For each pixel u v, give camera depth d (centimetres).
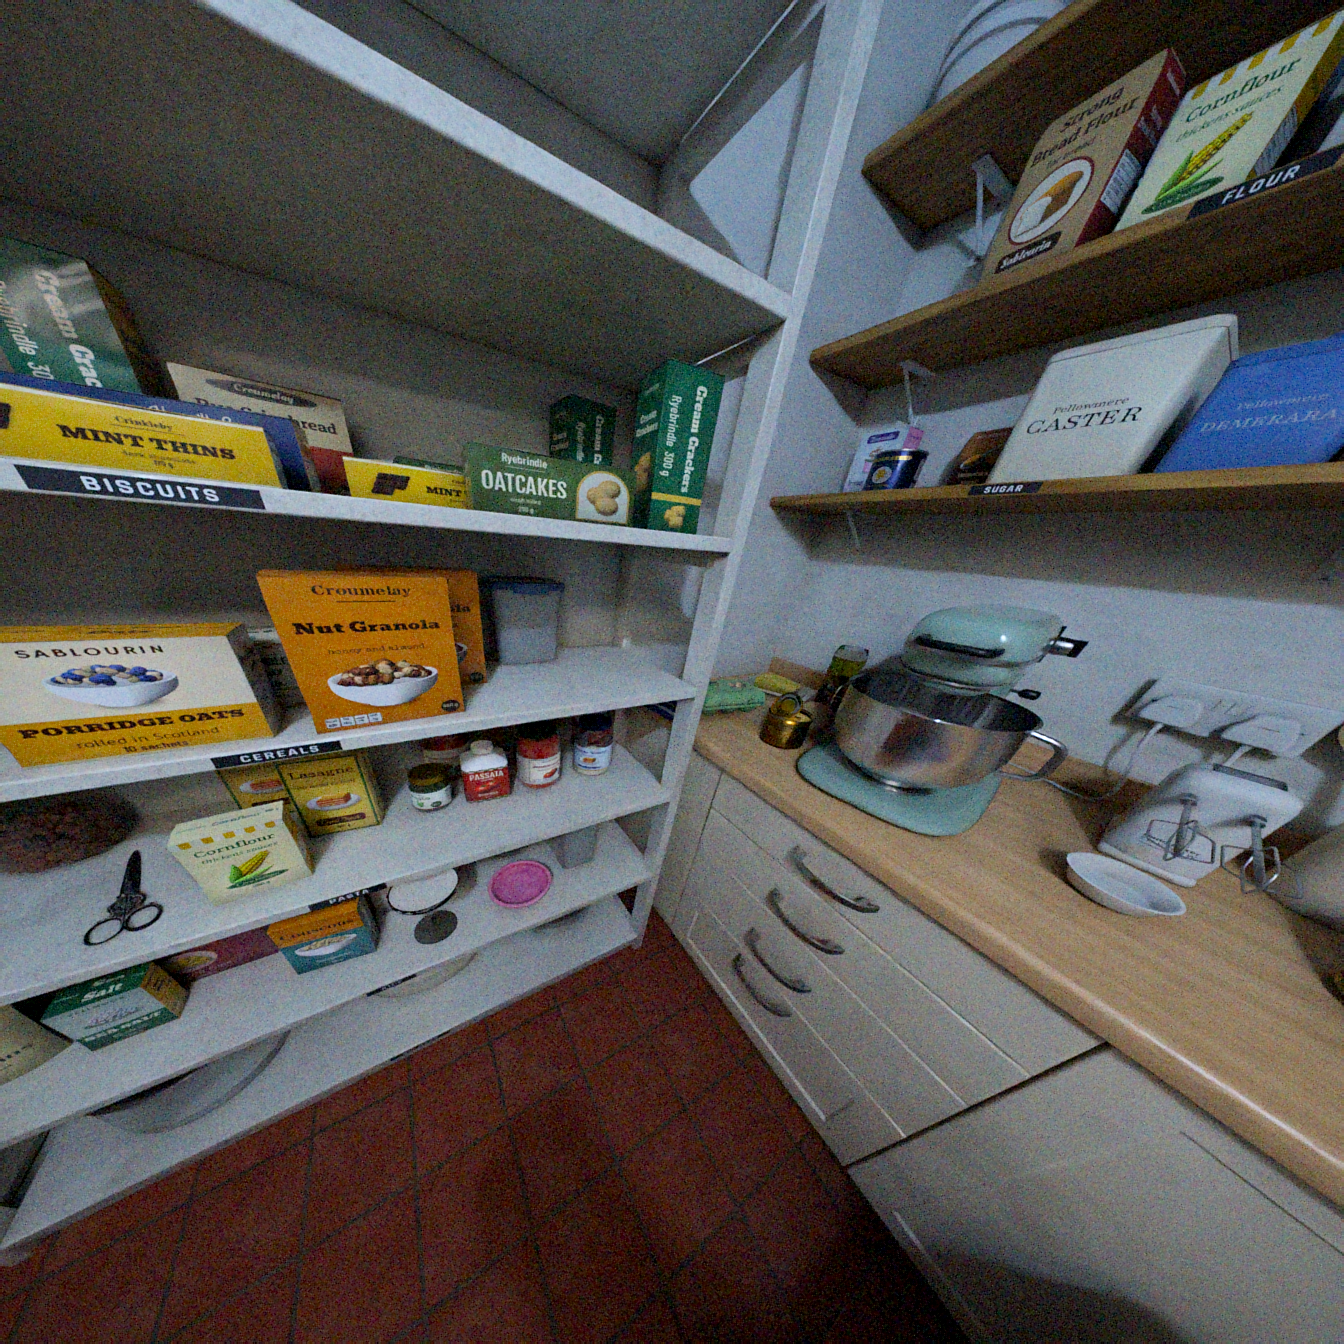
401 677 41.0
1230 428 40.4
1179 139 39.9
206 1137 64.2
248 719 36.3
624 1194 67.2
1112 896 40.1
